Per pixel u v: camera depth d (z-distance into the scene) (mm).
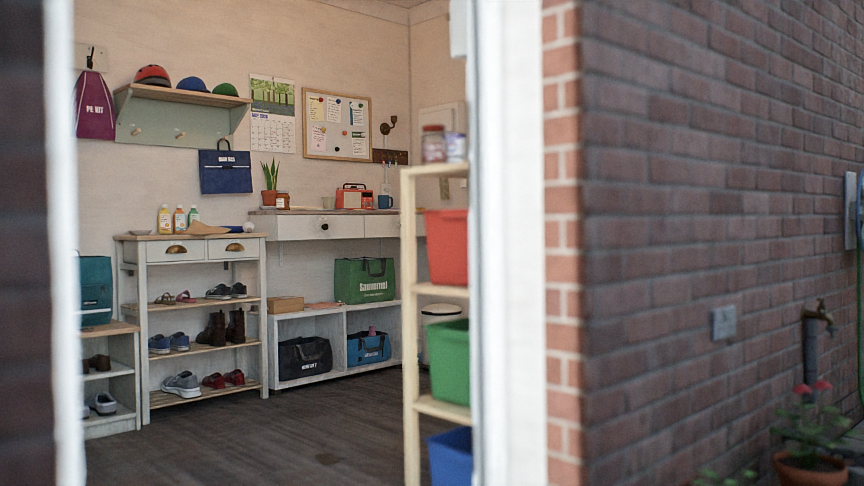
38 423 667
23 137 658
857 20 2792
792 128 2241
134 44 3226
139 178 3245
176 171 3373
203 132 3453
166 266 3339
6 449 650
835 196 2591
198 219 3377
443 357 1855
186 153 3409
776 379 2137
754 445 2007
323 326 3885
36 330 666
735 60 1901
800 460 1981
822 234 2476
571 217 1398
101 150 3122
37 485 666
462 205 4163
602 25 1400
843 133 2651
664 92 1601
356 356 3863
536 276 1469
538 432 1476
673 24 1630
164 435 2808
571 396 1409
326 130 3997
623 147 1468
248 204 3654
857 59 2802
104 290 2910
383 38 4325
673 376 1635
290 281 3843
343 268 3891
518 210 1501
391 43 4373
